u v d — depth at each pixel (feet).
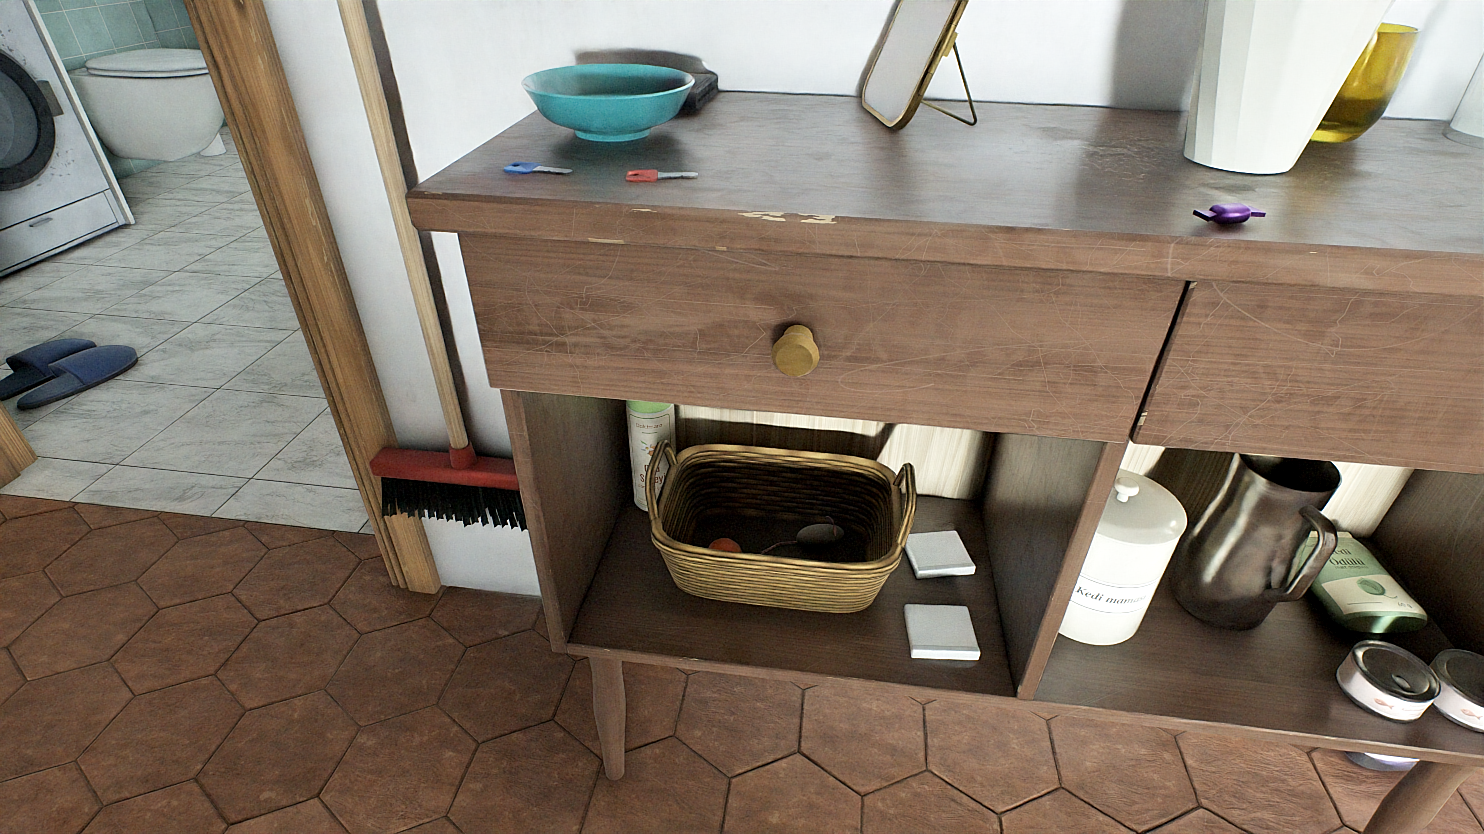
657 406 2.972
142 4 10.307
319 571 4.378
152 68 8.988
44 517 4.722
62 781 3.334
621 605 2.841
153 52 9.596
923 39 2.081
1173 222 1.566
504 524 3.677
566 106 1.884
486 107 2.750
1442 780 2.611
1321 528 2.371
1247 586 2.638
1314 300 1.591
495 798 3.293
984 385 1.810
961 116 2.310
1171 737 3.576
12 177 7.404
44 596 4.198
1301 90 1.707
